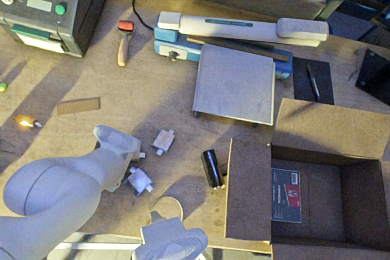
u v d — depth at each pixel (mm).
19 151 586
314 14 807
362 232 607
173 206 611
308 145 556
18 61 649
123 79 686
